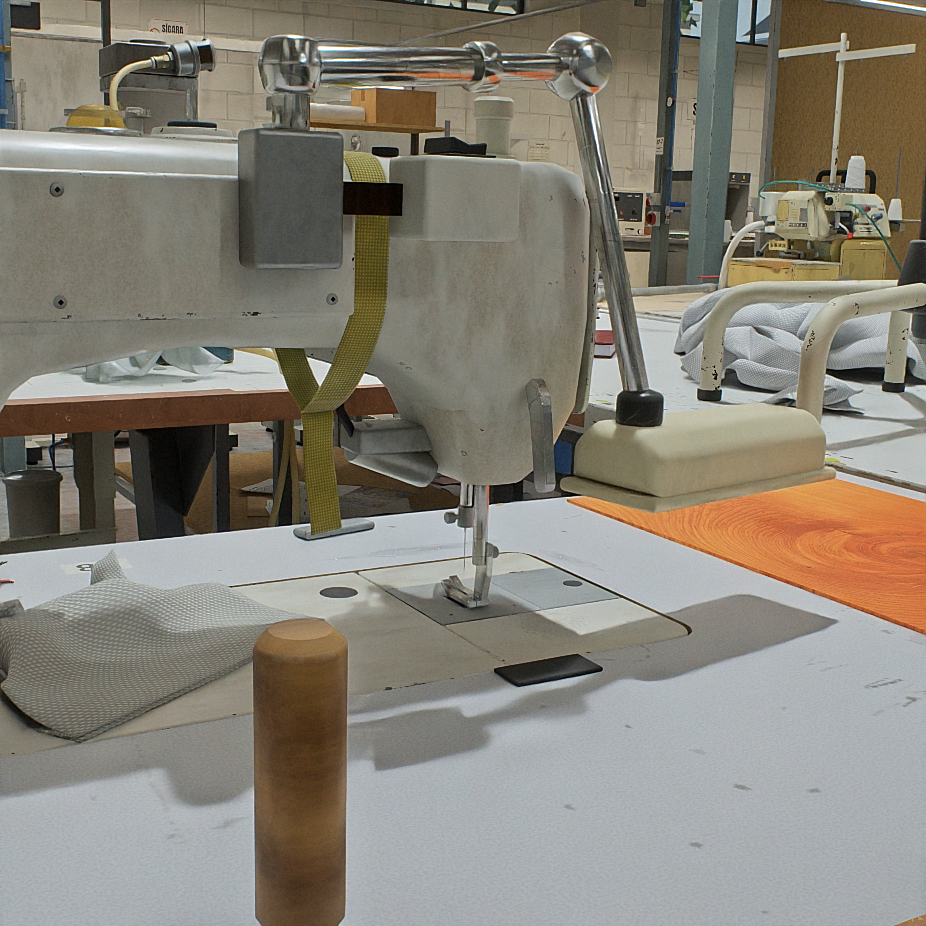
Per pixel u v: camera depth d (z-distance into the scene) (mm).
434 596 713
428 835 439
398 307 589
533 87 10416
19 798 457
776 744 524
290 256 527
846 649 643
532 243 622
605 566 783
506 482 669
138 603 617
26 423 1437
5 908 385
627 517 902
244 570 752
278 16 9252
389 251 581
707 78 3885
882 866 426
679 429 628
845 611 706
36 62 6204
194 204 523
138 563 760
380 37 9675
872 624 684
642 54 10886
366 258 575
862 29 6269
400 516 896
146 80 1882
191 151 536
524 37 10292
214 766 488
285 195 521
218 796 463
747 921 390
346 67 530
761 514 923
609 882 411
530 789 477
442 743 516
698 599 721
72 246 502
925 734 538
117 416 1487
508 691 574
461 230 548
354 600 701
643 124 11024
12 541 2489
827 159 6310
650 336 2301
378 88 7038
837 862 428
